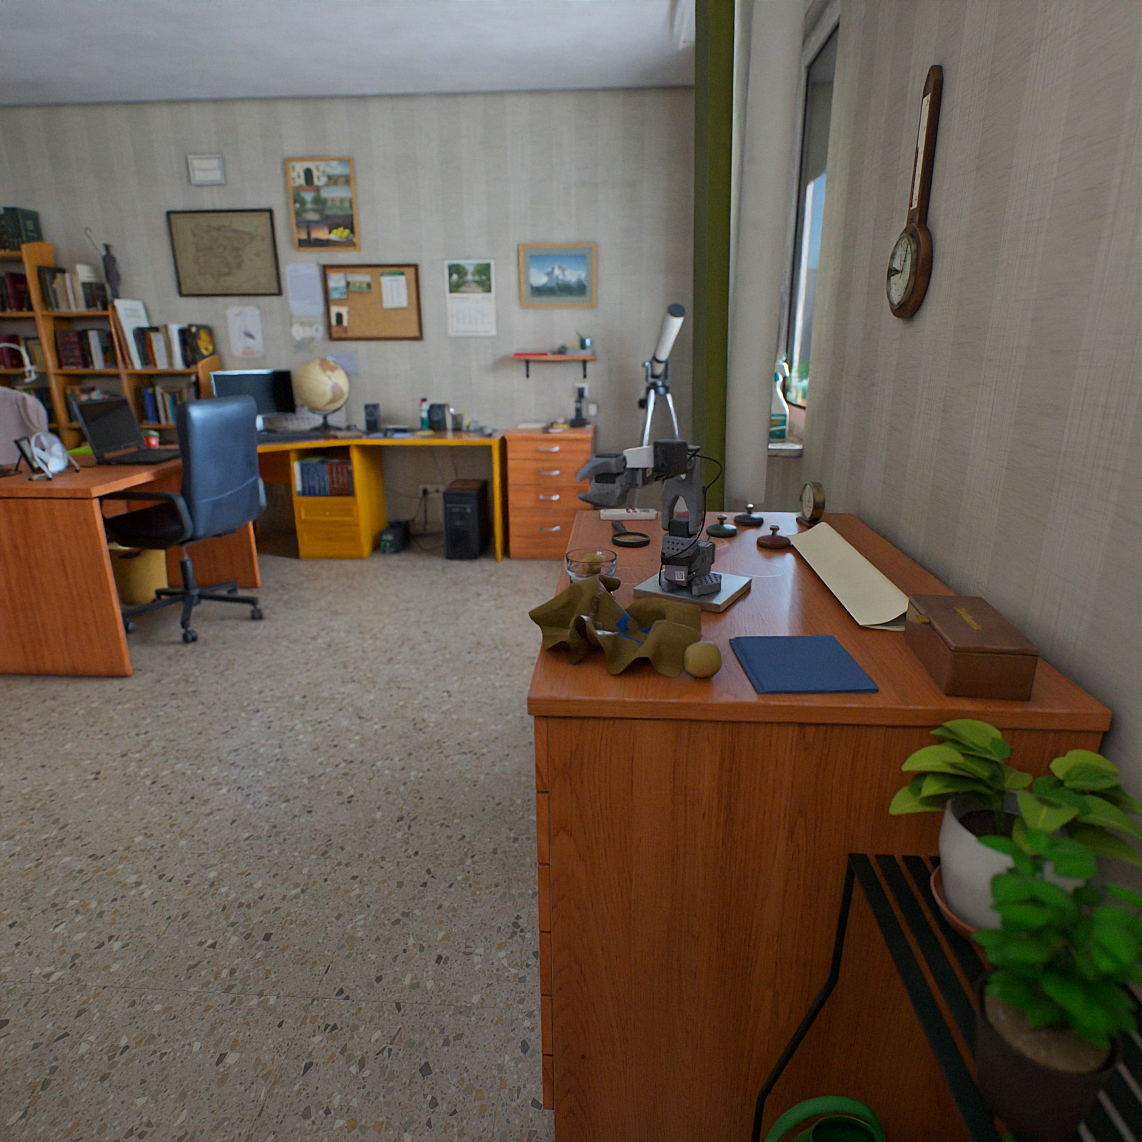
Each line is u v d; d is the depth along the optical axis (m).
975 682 0.896
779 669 0.971
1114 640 0.890
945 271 1.372
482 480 4.471
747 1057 1.074
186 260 4.498
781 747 0.921
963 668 0.894
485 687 2.741
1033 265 1.078
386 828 1.950
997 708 0.878
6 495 2.641
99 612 2.760
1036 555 1.059
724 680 0.953
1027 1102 0.582
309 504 4.271
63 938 1.595
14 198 4.470
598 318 4.448
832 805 0.941
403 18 3.190
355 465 4.188
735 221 2.054
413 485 4.834
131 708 2.598
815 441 2.275
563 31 3.333
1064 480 0.995
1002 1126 1.080
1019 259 1.116
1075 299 0.976
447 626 3.330
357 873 1.785
